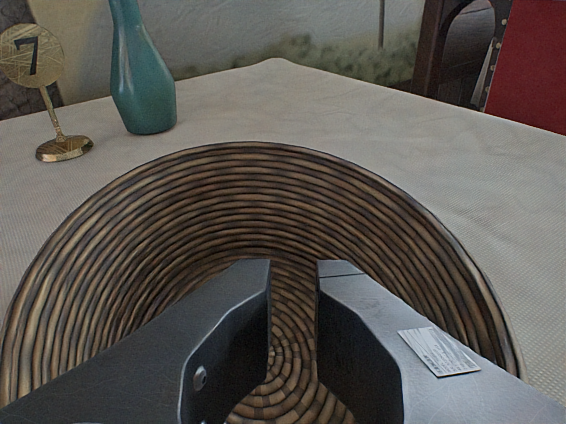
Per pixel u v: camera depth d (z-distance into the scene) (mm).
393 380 73
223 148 268
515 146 392
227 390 92
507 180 342
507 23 544
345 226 236
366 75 999
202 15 710
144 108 449
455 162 375
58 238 190
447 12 622
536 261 256
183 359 72
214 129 478
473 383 66
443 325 161
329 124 471
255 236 272
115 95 446
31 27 385
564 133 528
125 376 67
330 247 246
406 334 80
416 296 184
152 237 244
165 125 473
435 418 59
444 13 626
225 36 750
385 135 436
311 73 642
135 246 233
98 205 221
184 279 253
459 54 1178
